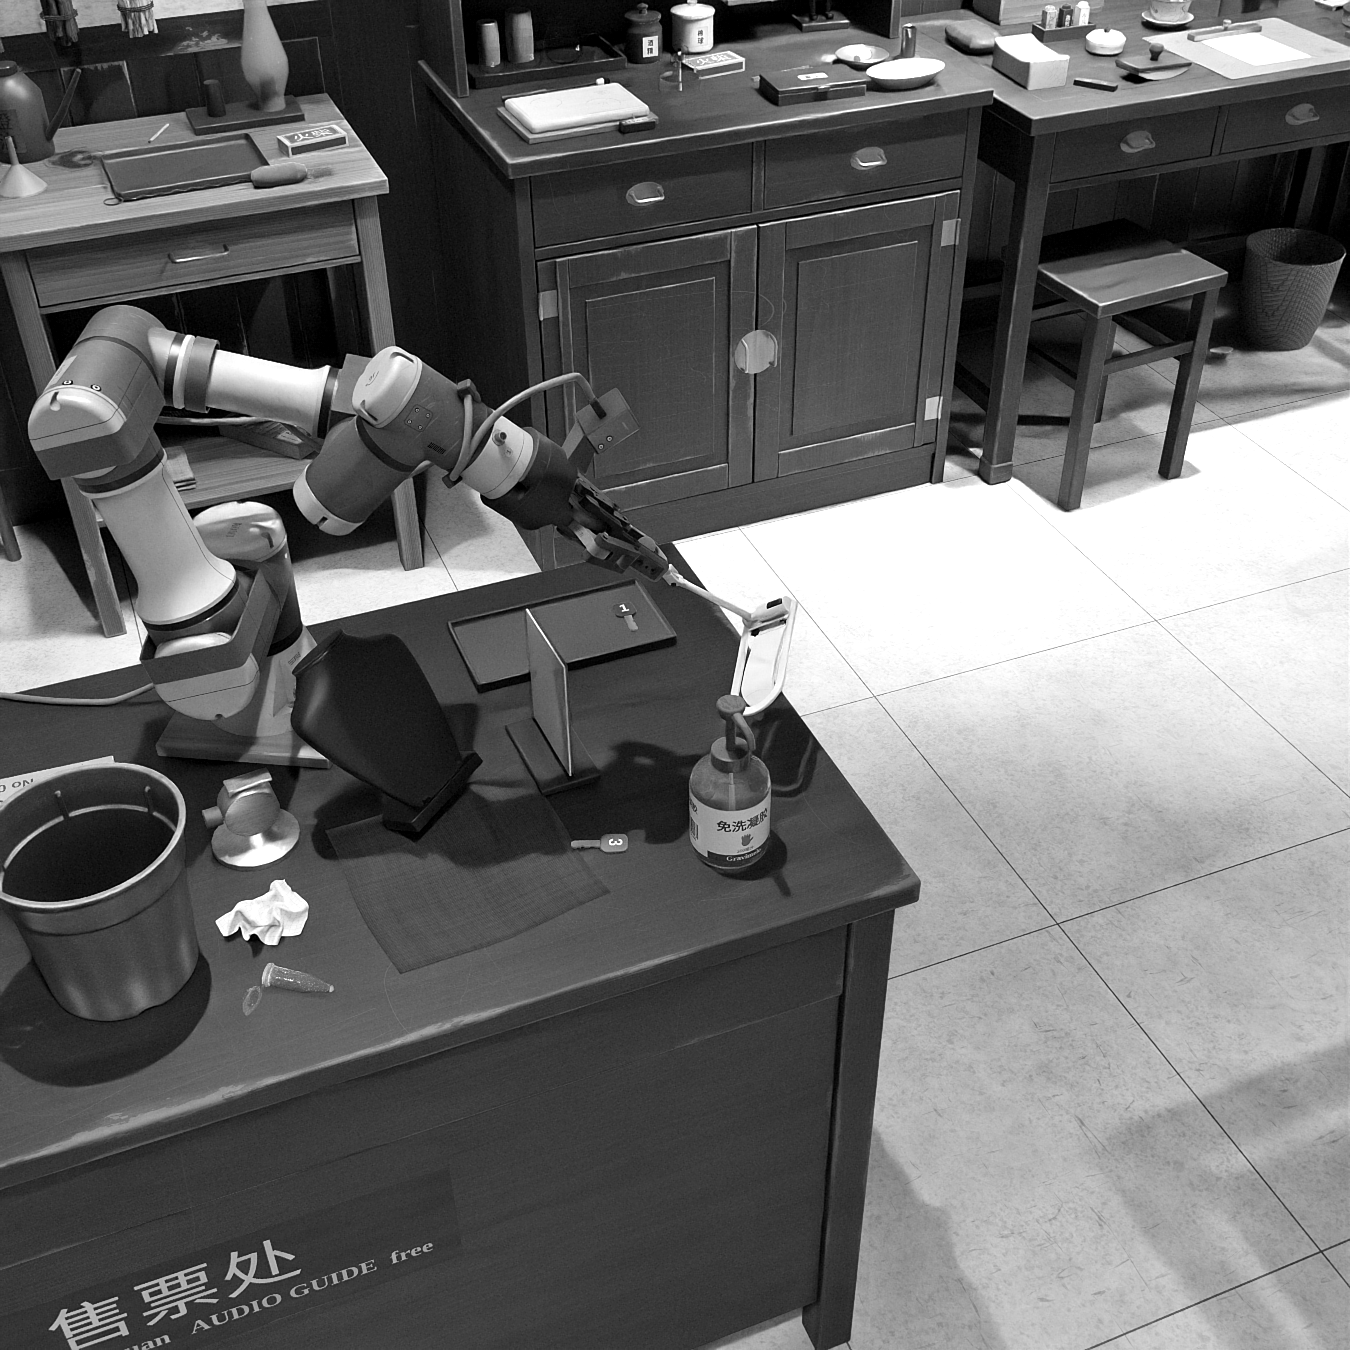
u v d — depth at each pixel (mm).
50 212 2627
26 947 1379
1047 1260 1998
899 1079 2218
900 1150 2127
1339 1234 2022
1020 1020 2298
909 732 2805
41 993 1338
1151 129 3087
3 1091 1259
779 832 1482
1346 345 3956
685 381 3065
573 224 2797
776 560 3234
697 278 2950
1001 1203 2062
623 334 2955
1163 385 3802
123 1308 1389
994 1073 2225
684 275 2936
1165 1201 2062
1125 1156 2116
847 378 3205
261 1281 1440
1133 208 3993
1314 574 3175
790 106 2877
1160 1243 2015
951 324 3231
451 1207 1483
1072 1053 2250
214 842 1469
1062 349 3955
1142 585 3151
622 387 3019
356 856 1461
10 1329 1349
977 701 2871
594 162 2731
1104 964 2379
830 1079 1598
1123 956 2391
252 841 1459
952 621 3063
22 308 2640
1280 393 3765
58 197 2678
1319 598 3111
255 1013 1319
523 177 2714
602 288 2889
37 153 2803
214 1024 1310
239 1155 1329
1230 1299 1954
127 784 1330
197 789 1537
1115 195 3950
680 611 1759
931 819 2630
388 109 3161
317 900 1419
